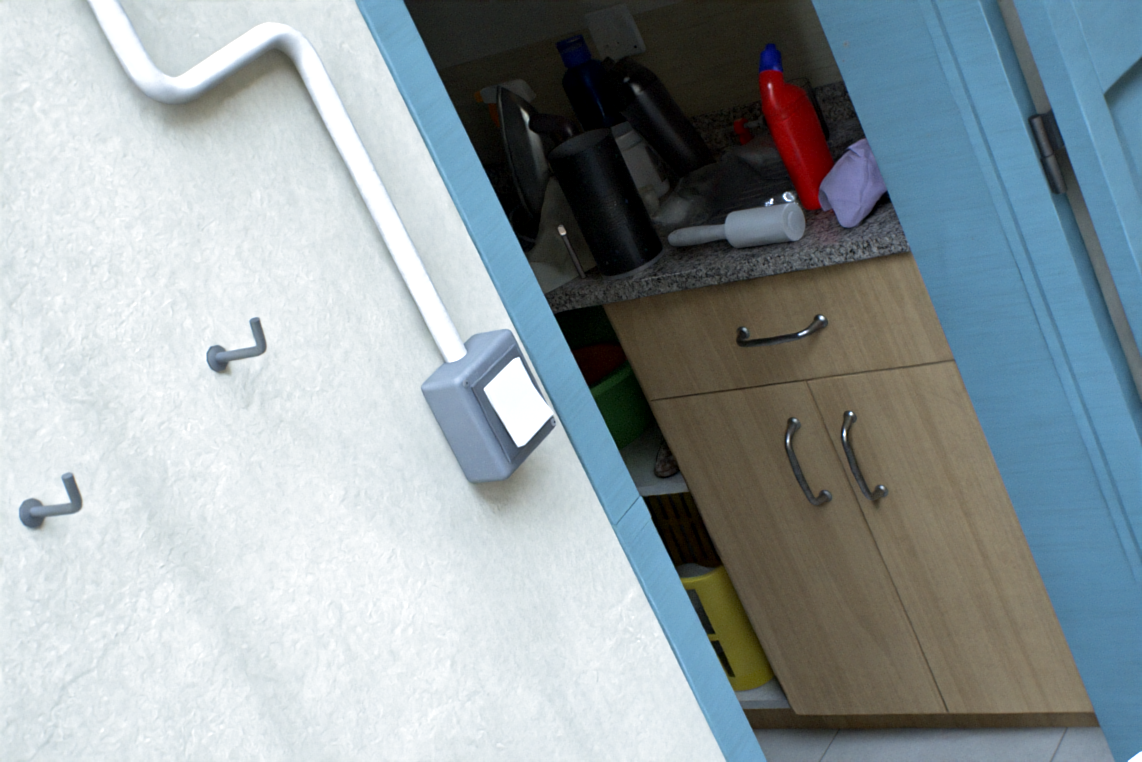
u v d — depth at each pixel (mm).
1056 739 3003
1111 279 2464
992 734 3079
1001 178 2358
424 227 1476
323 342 1380
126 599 1221
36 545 1174
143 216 1267
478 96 3295
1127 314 2391
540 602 1531
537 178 3126
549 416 1478
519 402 1462
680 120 3049
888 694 3072
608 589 1599
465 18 3369
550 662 1532
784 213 2687
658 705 1634
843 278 2687
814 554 2988
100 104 1250
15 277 1184
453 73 3447
